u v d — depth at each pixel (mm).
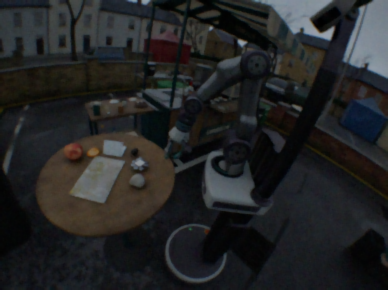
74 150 630
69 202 482
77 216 450
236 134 552
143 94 2232
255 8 917
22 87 2752
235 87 2638
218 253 913
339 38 236
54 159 629
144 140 946
